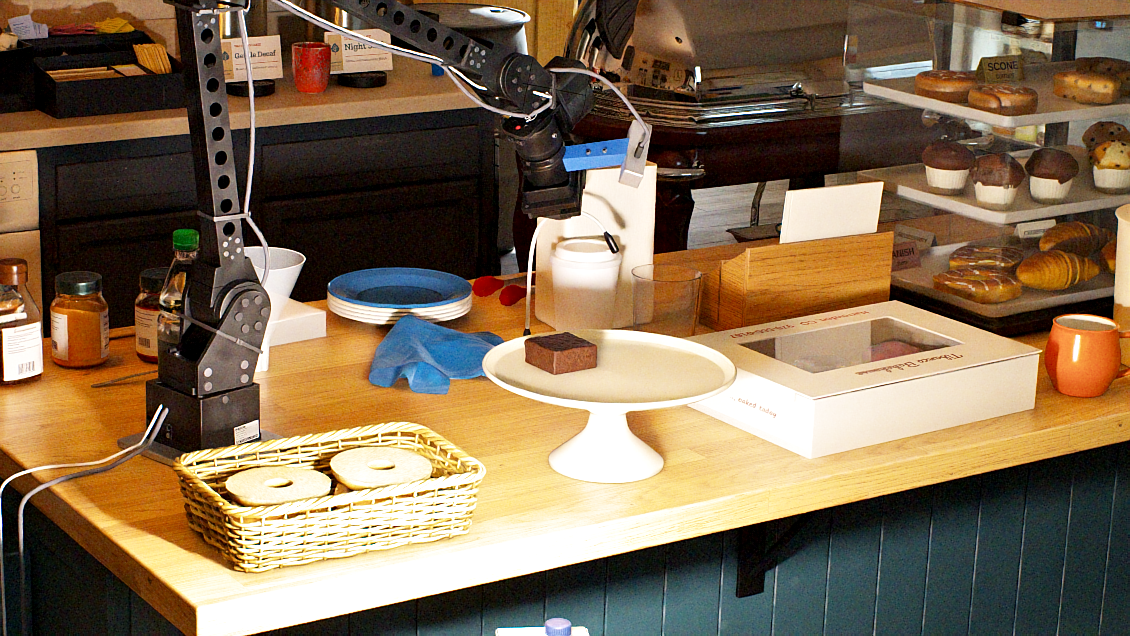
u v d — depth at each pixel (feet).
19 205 14.014
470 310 10.299
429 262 15.890
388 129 15.486
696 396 7.937
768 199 26.265
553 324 10.043
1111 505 10.773
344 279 10.244
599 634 9.214
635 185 9.082
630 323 10.111
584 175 9.405
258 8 15.606
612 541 7.839
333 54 15.736
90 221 14.406
